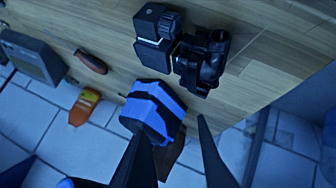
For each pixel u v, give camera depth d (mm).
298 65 178
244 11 154
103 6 226
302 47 158
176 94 376
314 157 646
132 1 199
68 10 264
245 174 602
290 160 642
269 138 673
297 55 168
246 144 664
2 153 624
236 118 357
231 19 167
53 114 689
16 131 658
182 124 548
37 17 325
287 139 673
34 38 431
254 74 221
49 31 360
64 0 245
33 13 317
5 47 463
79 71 519
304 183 610
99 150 644
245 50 194
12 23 407
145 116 318
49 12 291
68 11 267
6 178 505
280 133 681
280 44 167
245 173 606
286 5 132
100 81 519
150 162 104
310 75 181
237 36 182
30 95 717
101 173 615
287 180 615
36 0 273
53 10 281
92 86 609
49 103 706
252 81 235
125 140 660
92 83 575
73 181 256
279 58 182
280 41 164
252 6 147
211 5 163
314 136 678
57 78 494
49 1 262
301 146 662
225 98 305
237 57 209
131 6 206
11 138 647
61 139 654
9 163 612
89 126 676
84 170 617
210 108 367
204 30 194
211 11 169
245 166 634
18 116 681
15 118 678
